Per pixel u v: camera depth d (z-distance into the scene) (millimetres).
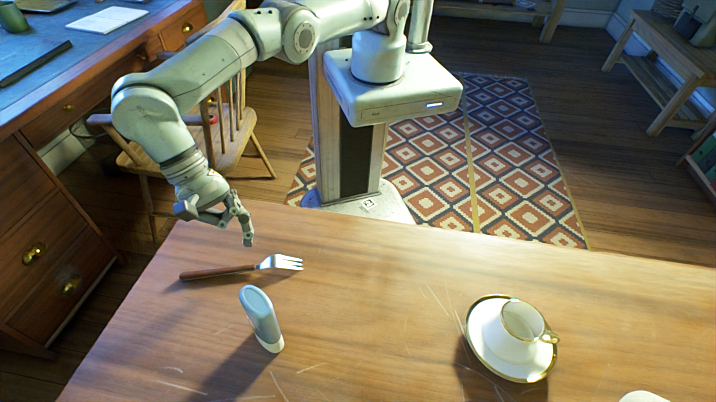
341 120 1152
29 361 1224
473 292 557
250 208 674
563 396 454
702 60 1979
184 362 476
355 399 448
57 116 1105
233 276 570
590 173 1967
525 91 2591
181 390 452
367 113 812
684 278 581
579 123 2315
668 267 595
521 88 2621
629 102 2513
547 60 2973
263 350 489
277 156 2028
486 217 1720
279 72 2747
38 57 1157
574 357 489
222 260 591
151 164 1270
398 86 832
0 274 1004
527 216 1729
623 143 2168
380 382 462
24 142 1018
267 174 1919
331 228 643
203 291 550
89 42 1295
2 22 1309
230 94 1212
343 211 1405
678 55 2063
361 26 678
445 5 3195
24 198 1041
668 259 1568
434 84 841
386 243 621
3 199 984
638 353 494
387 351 490
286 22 527
